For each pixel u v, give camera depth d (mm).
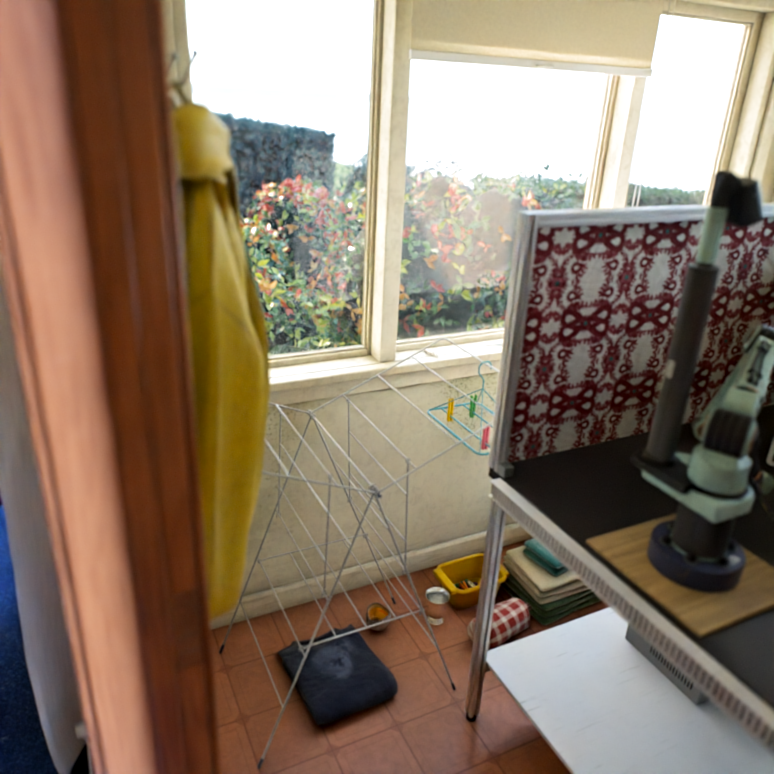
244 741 1871
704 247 1136
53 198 673
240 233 1128
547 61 1970
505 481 1598
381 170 1971
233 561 1166
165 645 925
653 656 1887
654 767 1600
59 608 1617
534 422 1666
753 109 2494
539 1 1897
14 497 1459
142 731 978
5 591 2376
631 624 1232
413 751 1866
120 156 677
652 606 1220
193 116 853
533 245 1422
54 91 640
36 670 1623
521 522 1508
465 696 2045
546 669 1863
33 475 1461
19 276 696
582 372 1673
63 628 1646
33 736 1857
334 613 2347
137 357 759
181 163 858
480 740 1907
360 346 2212
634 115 2239
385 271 2050
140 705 959
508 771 1823
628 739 1668
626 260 1595
